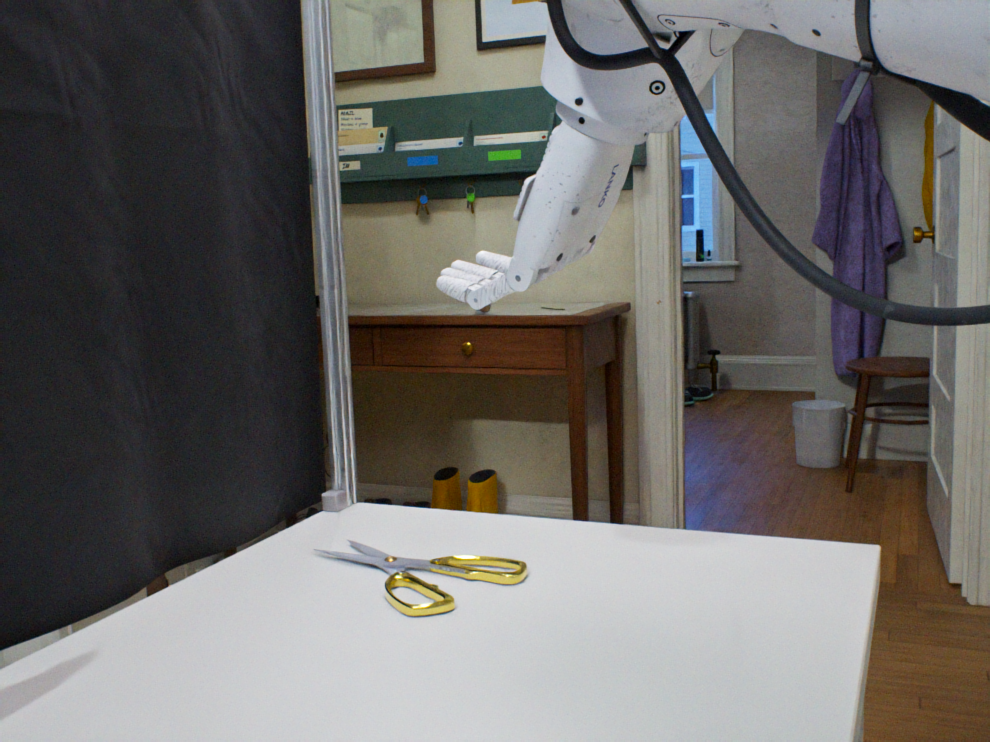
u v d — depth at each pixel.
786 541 0.844
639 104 0.513
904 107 3.988
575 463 2.559
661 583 0.757
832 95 4.085
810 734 0.526
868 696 2.134
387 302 3.167
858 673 0.594
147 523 0.796
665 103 0.514
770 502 3.634
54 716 0.576
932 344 3.322
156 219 0.799
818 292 4.216
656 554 0.824
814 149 5.731
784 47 5.714
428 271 3.097
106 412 0.743
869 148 3.916
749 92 5.823
